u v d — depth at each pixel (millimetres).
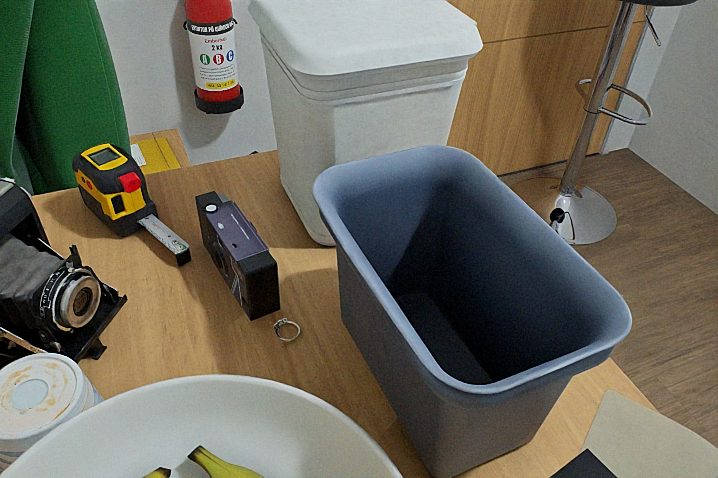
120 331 487
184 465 365
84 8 637
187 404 365
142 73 1483
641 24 2058
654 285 1850
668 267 1916
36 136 678
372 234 469
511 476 407
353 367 470
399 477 318
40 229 456
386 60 444
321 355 478
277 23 467
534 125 2163
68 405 364
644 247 1987
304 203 561
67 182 701
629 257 1945
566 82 2091
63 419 359
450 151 459
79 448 340
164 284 529
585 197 2130
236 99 1501
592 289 356
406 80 470
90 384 393
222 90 1468
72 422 335
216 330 493
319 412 353
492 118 2058
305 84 451
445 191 468
